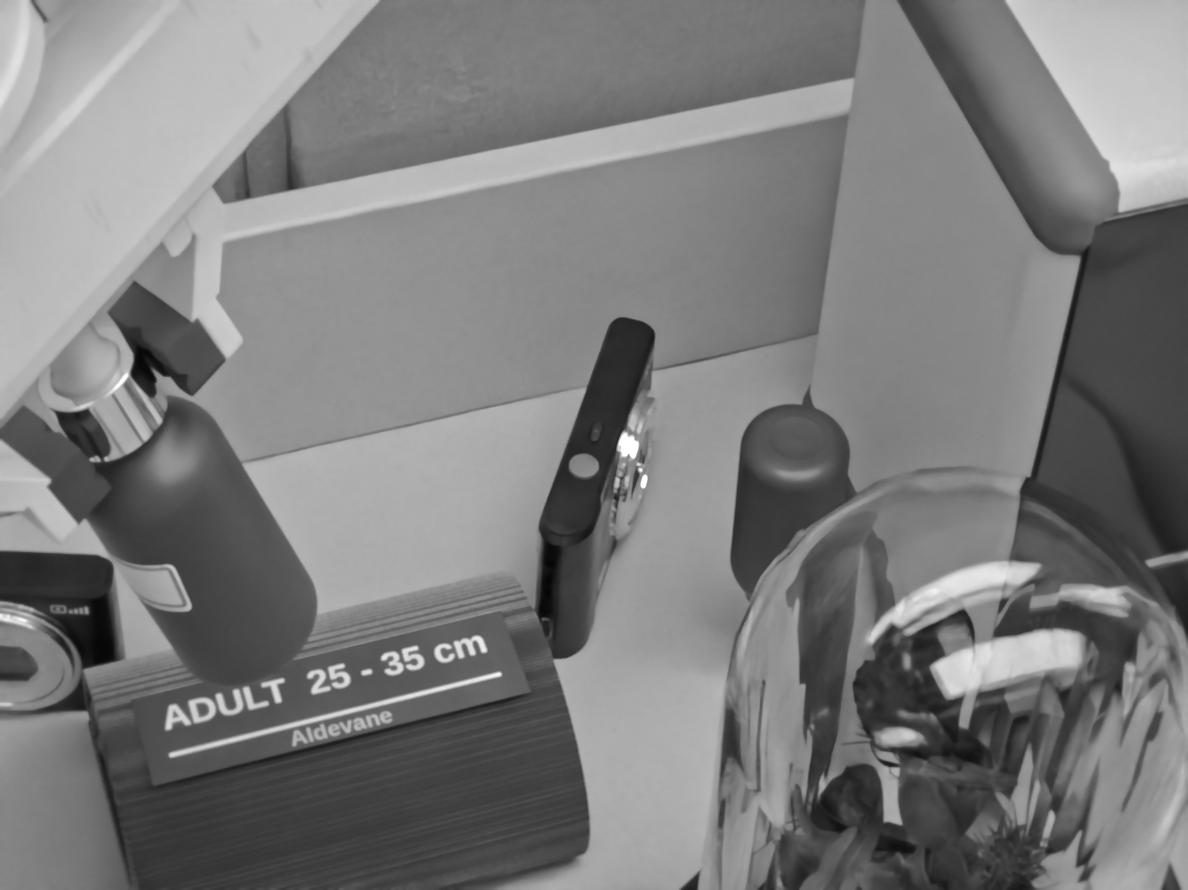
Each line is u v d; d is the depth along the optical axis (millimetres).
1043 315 739
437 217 880
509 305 919
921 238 802
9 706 856
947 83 759
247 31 497
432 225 881
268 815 787
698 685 881
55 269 489
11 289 483
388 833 795
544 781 805
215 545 561
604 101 906
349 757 796
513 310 921
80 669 845
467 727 804
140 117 487
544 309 925
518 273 909
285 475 929
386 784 795
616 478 880
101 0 472
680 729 870
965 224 768
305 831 789
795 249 944
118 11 476
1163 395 773
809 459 807
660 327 950
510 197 884
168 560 559
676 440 946
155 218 501
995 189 744
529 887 831
